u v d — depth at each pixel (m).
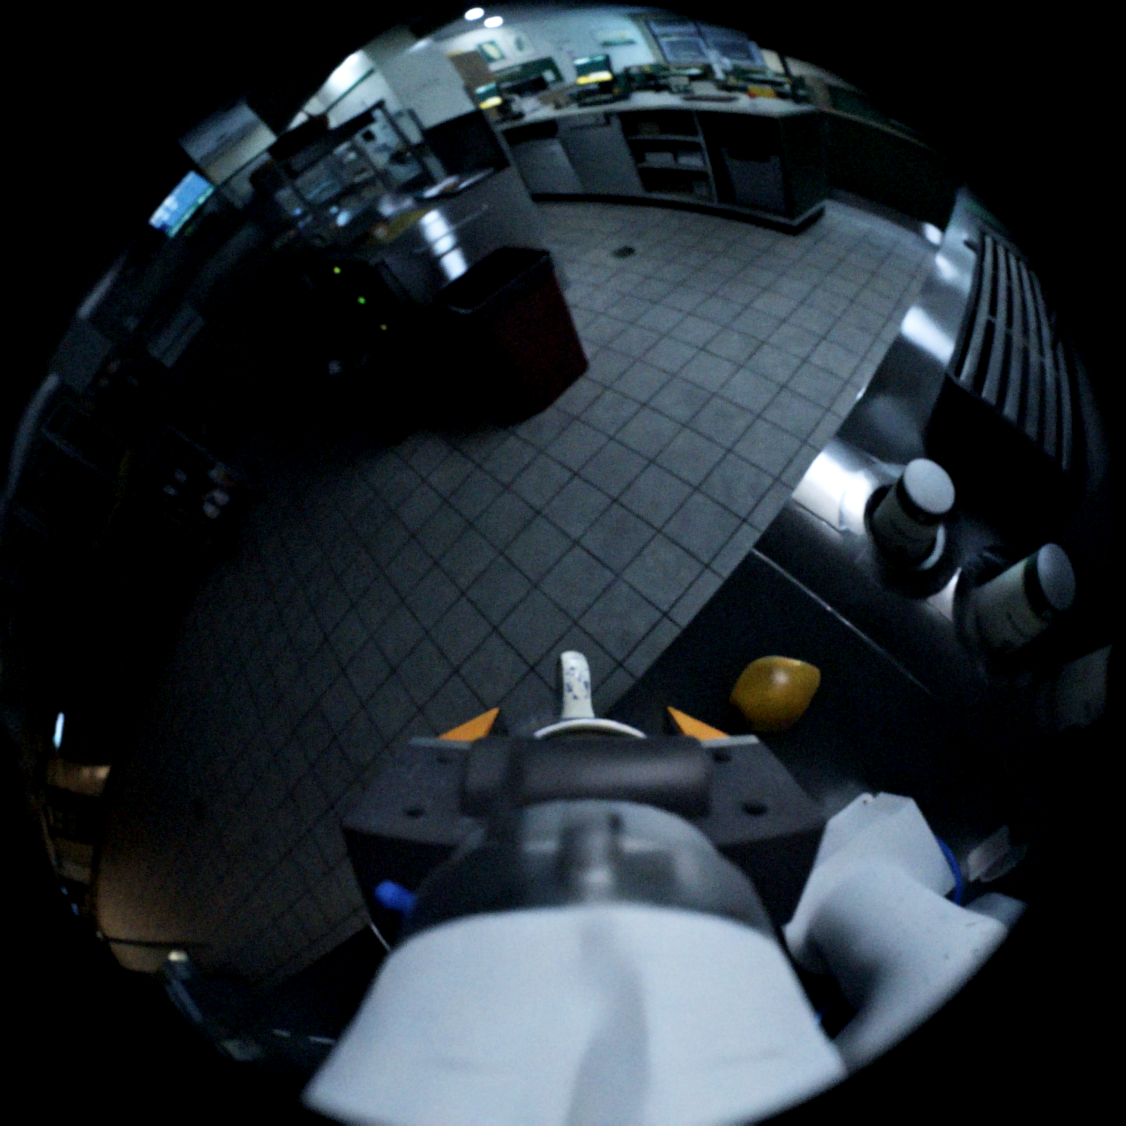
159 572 2.340
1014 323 0.269
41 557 1.683
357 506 2.091
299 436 2.676
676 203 2.215
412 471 2.025
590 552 1.524
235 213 1.634
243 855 1.587
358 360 1.788
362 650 1.735
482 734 0.173
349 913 1.305
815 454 1.343
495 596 1.595
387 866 0.091
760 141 1.523
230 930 1.442
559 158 2.322
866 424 0.411
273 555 2.257
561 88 3.550
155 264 1.446
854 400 1.350
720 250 1.938
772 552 0.407
